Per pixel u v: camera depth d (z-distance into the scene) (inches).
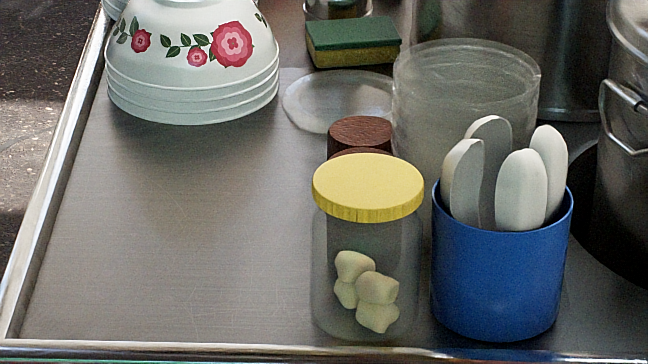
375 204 40.95
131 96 54.39
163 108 53.90
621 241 47.75
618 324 44.13
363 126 50.78
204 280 45.79
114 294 45.11
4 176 112.00
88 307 44.53
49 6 137.79
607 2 52.25
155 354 42.06
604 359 42.06
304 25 61.32
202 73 53.30
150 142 52.97
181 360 42.00
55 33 132.96
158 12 53.66
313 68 58.03
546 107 54.41
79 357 42.02
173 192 50.12
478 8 53.70
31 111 120.65
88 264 46.45
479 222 43.72
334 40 57.69
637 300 45.18
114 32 55.02
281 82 57.00
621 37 45.26
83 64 57.19
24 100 122.23
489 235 41.36
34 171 112.67
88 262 46.54
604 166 48.12
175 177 50.95
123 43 54.20
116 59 54.45
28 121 119.24
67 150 51.68
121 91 54.74
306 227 48.39
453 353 42.21
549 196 42.31
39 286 45.41
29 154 114.81
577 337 43.57
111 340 43.17
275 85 56.31
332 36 57.99
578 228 54.61
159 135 53.40
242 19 54.13
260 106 55.16
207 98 53.66
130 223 48.47
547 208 42.44
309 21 59.12
